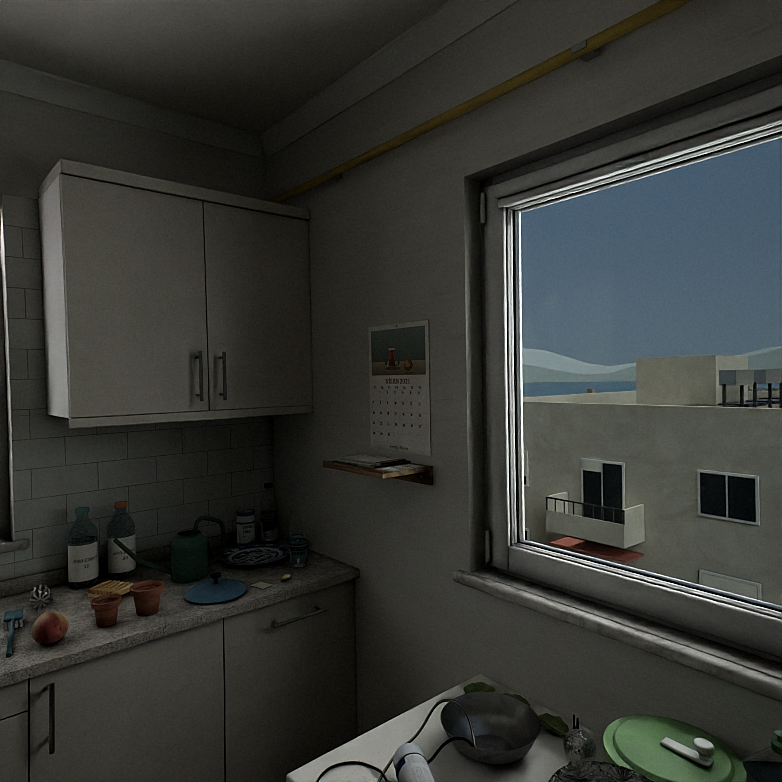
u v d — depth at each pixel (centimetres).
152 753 168.2
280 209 219.6
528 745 124.2
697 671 122.5
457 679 175.0
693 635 128.3
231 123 235.0
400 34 176.5
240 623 184.6
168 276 194.5
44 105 202.1
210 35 176.0
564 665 146.6
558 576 152.4
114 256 184.0
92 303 180.1
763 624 117.3
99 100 210.0
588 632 141.1
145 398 190.0
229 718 182.6
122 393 185.6
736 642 121.1
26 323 197.8
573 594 151.3
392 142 181.5
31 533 199.2
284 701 194.9
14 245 195.7
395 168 189.5
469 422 169.3
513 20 152.8
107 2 161.3
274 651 192.3
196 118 228.9
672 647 123.1
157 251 192.3
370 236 200.5
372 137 198.1
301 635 198.8
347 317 212.1
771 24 109.6
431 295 178.5
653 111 129.1
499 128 157.0
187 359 198.6
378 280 197.9
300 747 199.0
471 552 170.1
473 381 170.3
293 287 224.7
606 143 141.0
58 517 204.1
